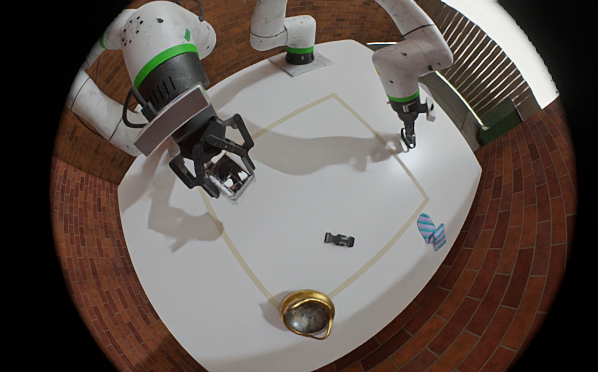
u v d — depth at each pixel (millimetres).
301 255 411
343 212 446
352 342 347
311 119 510
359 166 482
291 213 435
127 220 357
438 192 488
